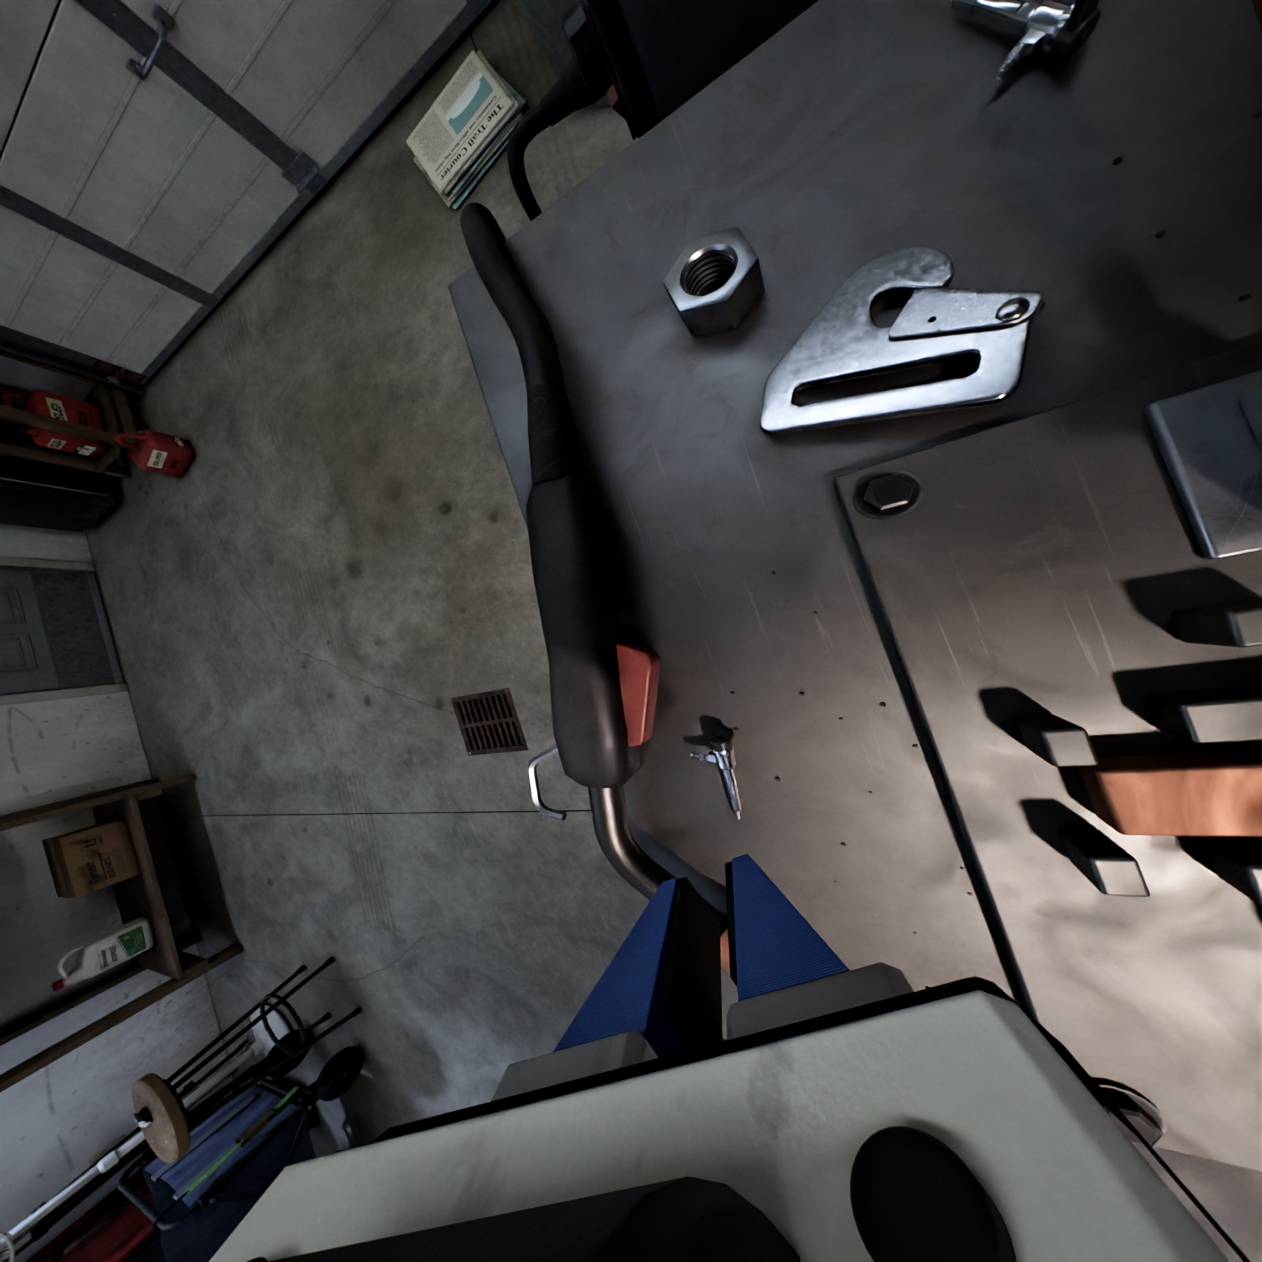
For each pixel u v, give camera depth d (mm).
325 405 1562
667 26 243
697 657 182
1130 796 114
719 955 74
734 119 157
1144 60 115
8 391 1988
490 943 1458
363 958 1782
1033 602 128
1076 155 122
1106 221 120
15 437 2044
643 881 178
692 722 185
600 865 1239
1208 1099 122
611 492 191
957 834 148
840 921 167
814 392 154
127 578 2411
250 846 2099
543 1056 51
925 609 140
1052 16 115
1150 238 117
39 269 1522
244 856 2134
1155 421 112
